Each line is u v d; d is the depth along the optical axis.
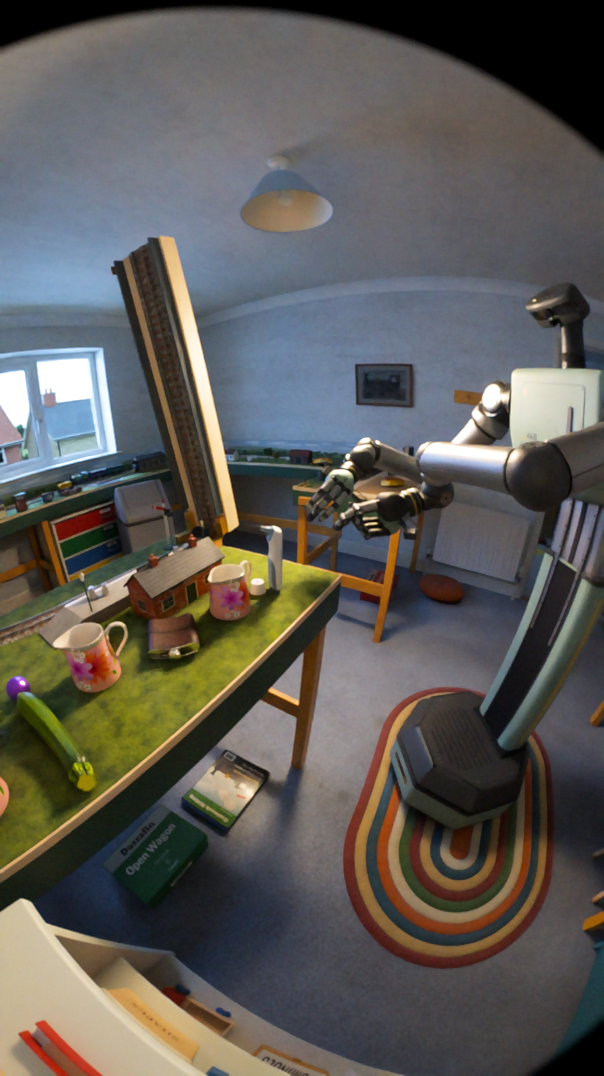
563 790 0.744
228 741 1.345
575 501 0.524
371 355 2.022
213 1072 0.130
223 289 1.987
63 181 0.540
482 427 0.668
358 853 0.837
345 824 0.948
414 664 1.609
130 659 0.583
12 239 0.811
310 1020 0.369
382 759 1.156
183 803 1.081
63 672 0.559
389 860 0.789
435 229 0.810
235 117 0.326
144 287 0.639
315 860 0.850
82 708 0.481
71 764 0.358
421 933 0.531
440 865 0.714
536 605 0.704
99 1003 0.128
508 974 0.268
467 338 1.499
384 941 0.547
